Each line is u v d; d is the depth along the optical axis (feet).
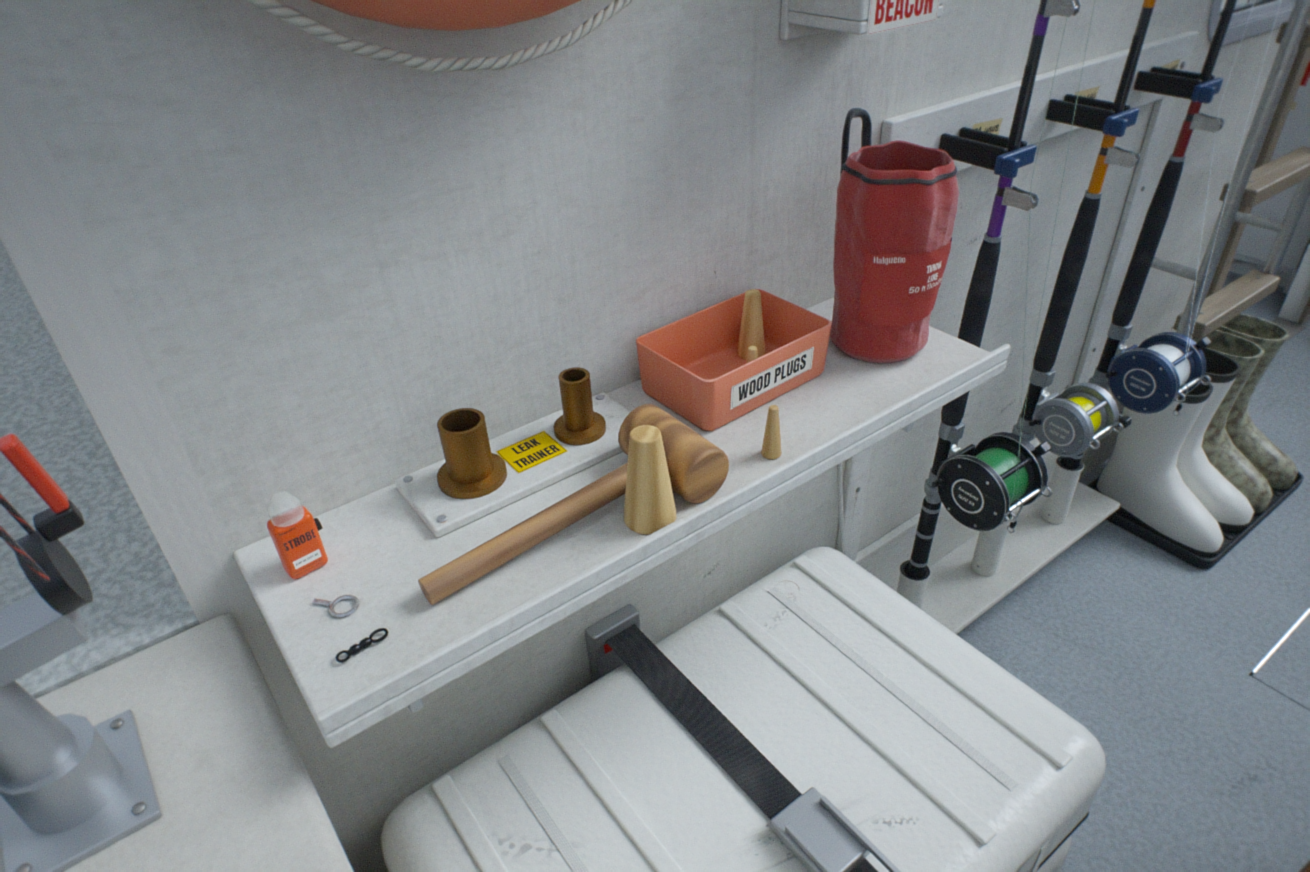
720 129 3.040
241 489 2.538
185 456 2.390
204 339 2.280
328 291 2.429
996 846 3.043
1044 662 5.523
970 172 4.107
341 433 2.659
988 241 3.803
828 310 3.769
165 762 2.228
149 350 2.208
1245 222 6.269
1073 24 4.078
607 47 2.621
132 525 3.032
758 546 4.457
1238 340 6.439
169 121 2.008
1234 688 5.304
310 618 2.364
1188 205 5.884
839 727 3.440
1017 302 4.995
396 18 1.957
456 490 2.703
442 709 3.522
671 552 2.568
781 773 3.261
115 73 1.905
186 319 2.229
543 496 2.768
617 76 2.688
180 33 1.945
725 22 2.847
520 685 3.765
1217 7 4.837
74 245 2.004
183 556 2.521
